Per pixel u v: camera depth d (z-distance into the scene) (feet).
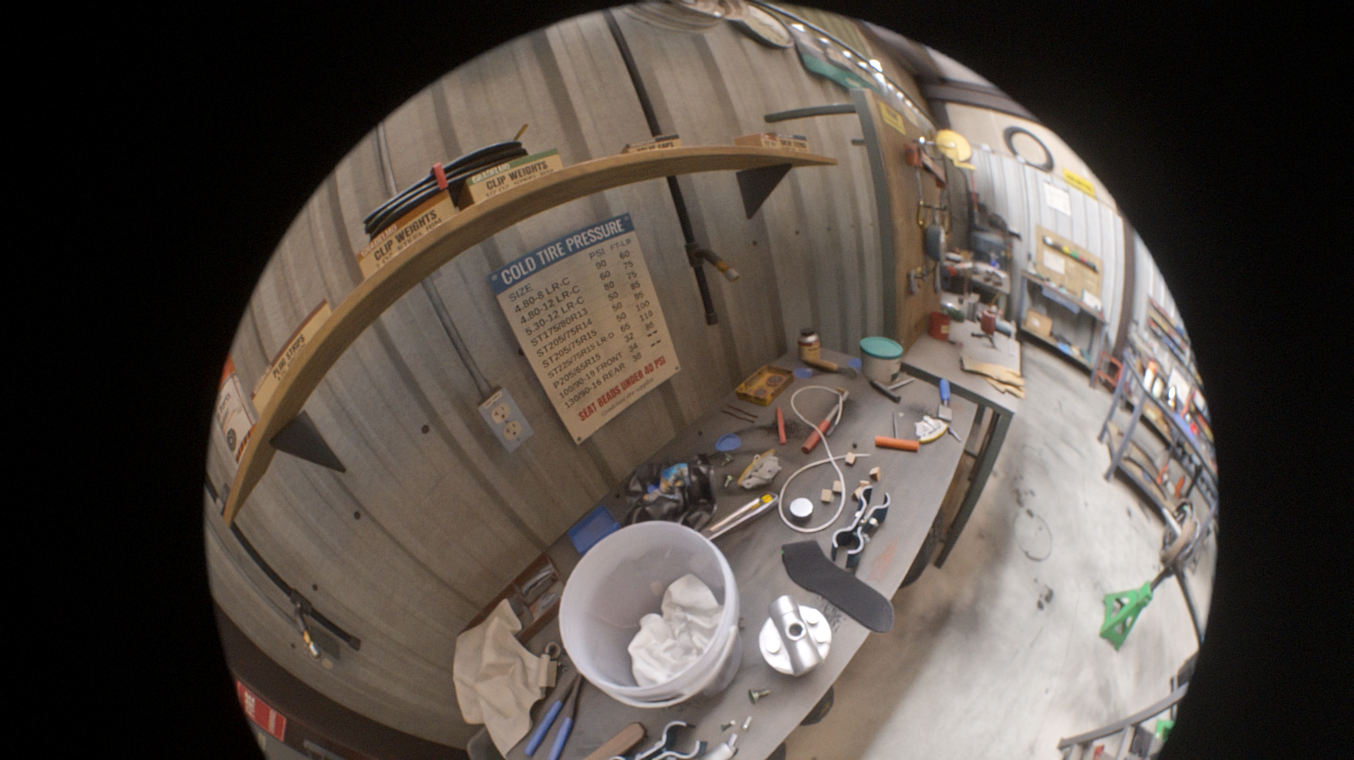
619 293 1.829
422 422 1.390
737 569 1.833
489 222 0.731
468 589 1.972
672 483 2.196
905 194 1.566
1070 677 2.262
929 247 2.116
